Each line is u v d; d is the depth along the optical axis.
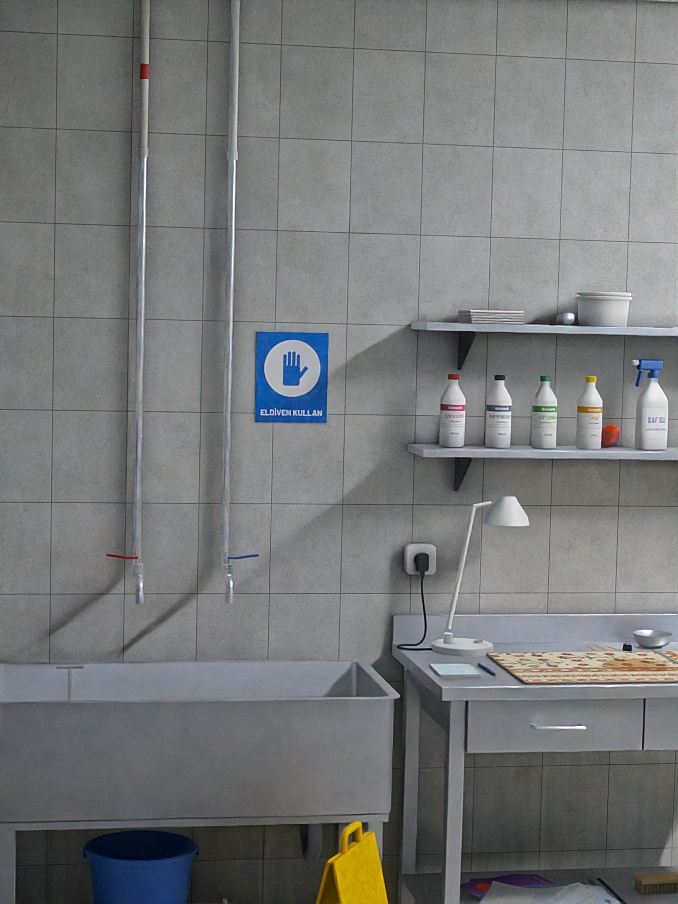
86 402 5.156
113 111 5.106
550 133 5.321
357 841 4.338
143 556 5.218
